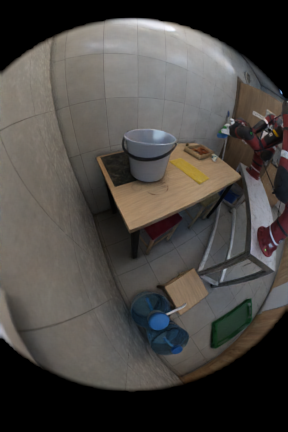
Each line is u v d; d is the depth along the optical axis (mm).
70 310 142
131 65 382
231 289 725
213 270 608
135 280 938
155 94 627
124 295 844
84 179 992
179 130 980
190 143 1132
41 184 249
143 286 899
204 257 911
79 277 282
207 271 668
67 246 306
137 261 1059
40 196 231
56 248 232
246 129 320
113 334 215
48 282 138
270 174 1247
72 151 755
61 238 285
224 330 391
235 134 435
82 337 102
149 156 510
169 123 885
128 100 620
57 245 243
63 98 430
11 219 107
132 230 485
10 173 118
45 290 117
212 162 869
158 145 451
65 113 520
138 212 529
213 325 490
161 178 684
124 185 644
